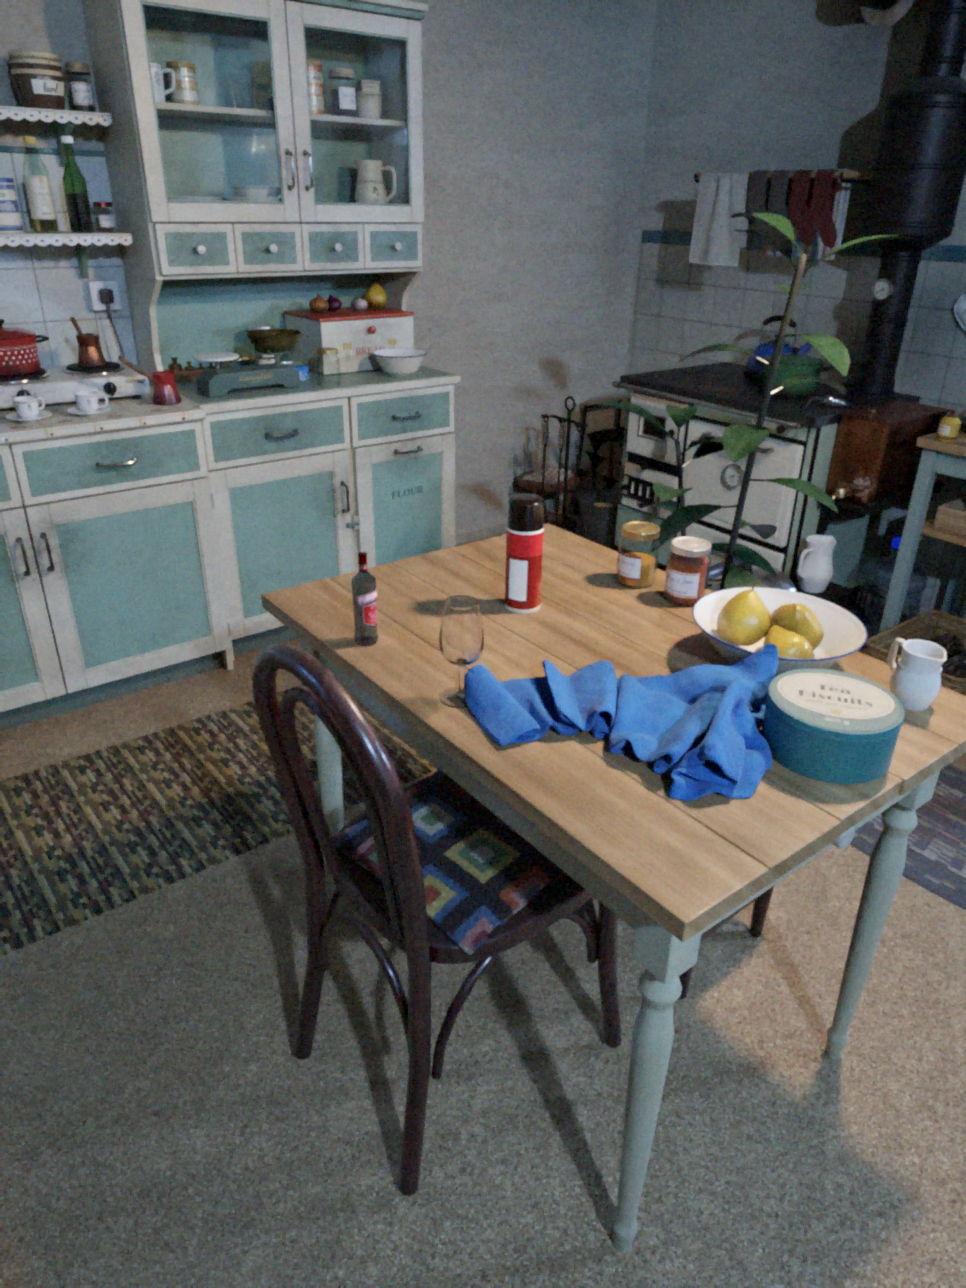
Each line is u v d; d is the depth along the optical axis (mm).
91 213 2629
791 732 1115
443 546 3299
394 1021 1669
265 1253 1299
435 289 3442
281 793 2293
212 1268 1279
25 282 2591
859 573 3266
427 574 1705
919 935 1891
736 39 3349
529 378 3892
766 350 3248
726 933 1886
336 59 2891
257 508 2784
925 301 3041
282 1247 1307
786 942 1866
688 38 3508
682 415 2033
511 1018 1680
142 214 2489
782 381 2950
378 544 3121
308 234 2737
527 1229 1336
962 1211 1371
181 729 2558
